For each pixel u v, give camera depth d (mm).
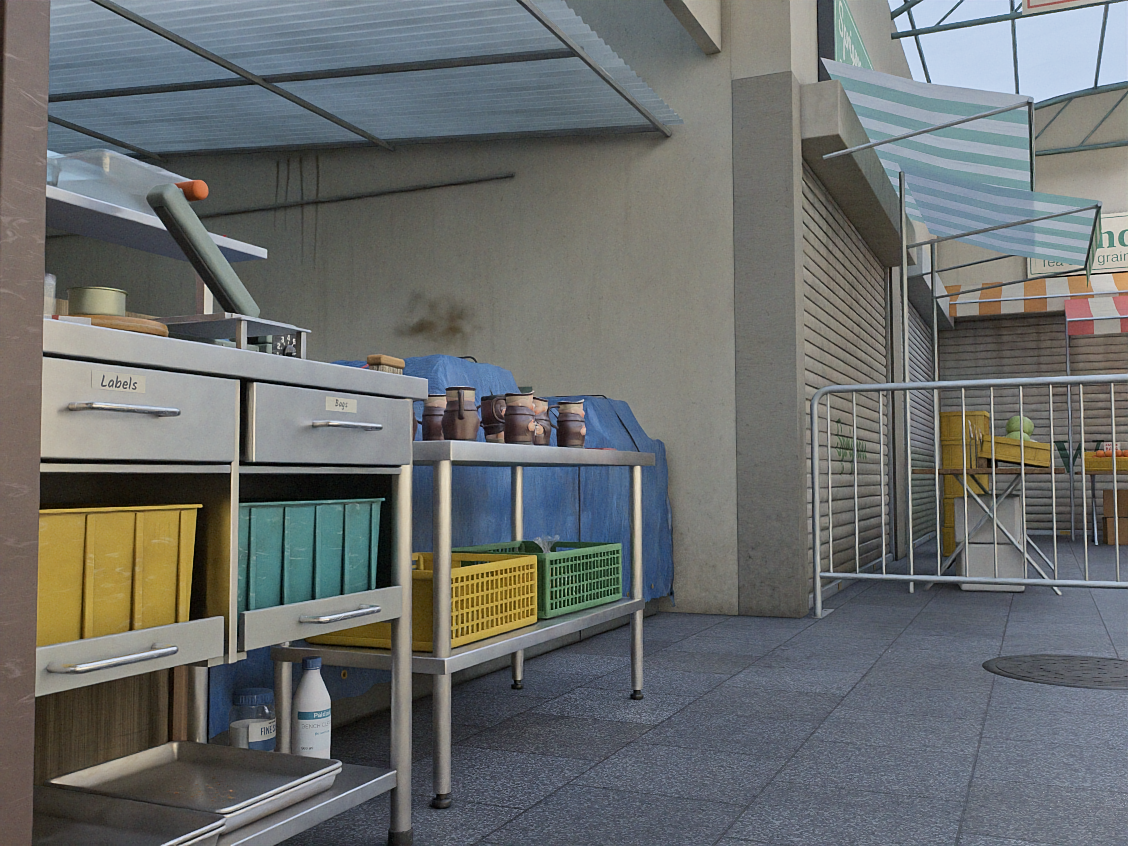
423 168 6007
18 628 970
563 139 5658
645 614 5039
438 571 2174
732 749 2610
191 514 1503
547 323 5646
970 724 2863
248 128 6097
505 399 2633
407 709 1937
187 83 5258
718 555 5209
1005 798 2204
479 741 2699
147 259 6825
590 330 5543
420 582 2248
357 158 6195
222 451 1496
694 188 5348
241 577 1599
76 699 1998
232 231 6550
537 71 4769
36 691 1227
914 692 3292
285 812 1680
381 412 1861
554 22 4216
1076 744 2645
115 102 5792
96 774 1793
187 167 6724
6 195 970
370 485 2023
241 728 1943
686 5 4796
